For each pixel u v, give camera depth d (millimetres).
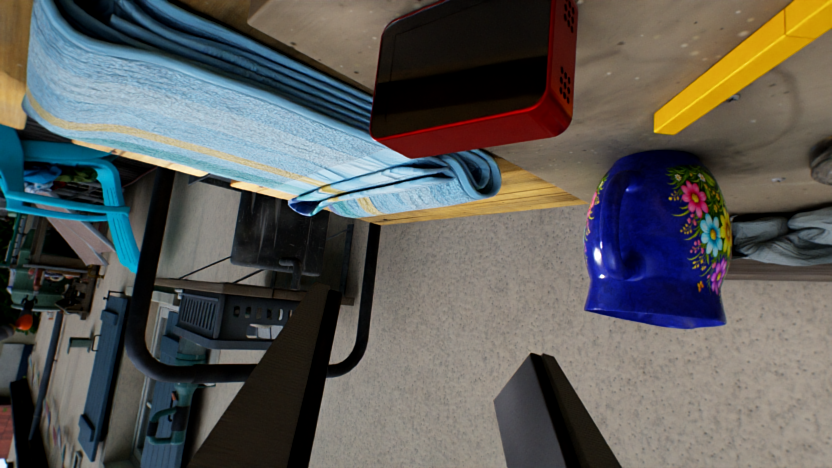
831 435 538
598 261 325
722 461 609
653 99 253
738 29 189
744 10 178
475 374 934
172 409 1405
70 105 284
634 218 303
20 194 2054
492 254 958
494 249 956
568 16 167
